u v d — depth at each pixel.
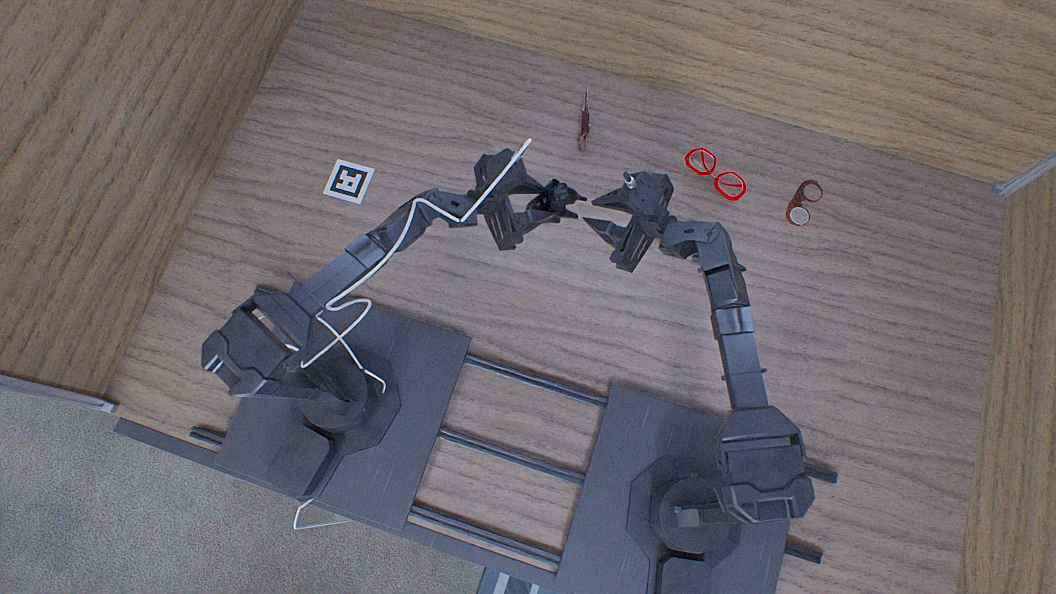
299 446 1.128
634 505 1.144
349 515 1.176
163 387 1.238
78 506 1.849
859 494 1.183
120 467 1.881
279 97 1.416
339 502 1.154
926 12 1.027
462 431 1.215
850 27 1.106
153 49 1.085
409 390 1.210
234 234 1.326
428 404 1.203
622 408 1.201
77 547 1.818
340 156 1.375
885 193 1.352
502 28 1.410
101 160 1.051
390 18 1.474
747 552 1.130
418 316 1.277
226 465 1.171
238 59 1.321
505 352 1.257
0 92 0.841
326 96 1.416
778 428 0.759
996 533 1.082
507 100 1.413
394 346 1.233
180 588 1.789
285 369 0.789
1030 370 1.124
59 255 1.026
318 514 1.846
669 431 1.189
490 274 1.301
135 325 1.265
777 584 1.140
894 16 1.055
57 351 1.084
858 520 1.170
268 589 1.790
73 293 1.080
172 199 1.258
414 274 1.301
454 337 1.238
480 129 1.393
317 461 1.121
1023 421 1.102
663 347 1.260
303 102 1.412
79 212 1.040
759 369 0.787
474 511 1.175
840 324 1.273
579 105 1.409
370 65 1.438
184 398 1.232
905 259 1.311
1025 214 1.271
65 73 0.931
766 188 1.355
